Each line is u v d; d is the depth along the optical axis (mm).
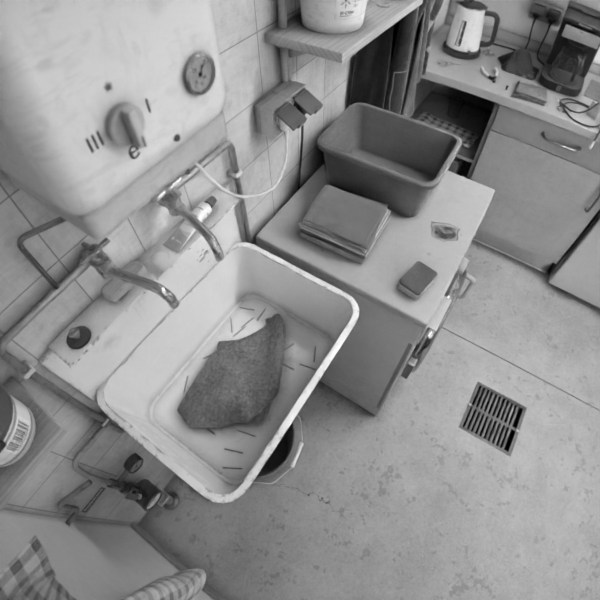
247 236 1113
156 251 812
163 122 416
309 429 1632
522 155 1633
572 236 1757
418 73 1413
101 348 808
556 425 1611
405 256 1071
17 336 620
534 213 1798
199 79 427
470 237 1109
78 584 701
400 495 1480
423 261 1061
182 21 370
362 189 1165
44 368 704
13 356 607
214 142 522
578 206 1636
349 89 1309
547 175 1627
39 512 861
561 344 1832
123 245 749
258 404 986
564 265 1853
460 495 1471
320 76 1090
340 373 1522
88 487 1011
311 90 1085
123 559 1015
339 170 1154
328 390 1727
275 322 1137
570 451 1545
